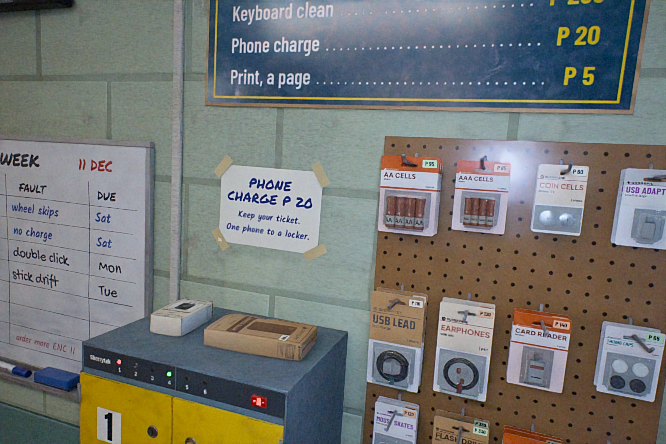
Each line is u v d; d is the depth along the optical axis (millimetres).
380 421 767
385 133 769
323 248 822
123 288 982
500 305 712
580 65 656
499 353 719
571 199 634
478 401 738
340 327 831
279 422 594
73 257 1023
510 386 718
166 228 942
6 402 1166
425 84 731
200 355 677
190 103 894
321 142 809
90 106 979
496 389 726
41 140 1016
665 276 634
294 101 811
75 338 1045
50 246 1043
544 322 692
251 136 856
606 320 664
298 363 670
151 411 659
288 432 599
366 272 804
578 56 656
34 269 1068
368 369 764
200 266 922
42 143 1021
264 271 873
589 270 665
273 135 840
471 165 677
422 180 681
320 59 787
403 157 636
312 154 817
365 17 754
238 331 702
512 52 684
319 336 781
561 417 697
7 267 1098
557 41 663
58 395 1097
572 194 633
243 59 837
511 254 699
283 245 851
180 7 868
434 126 740
